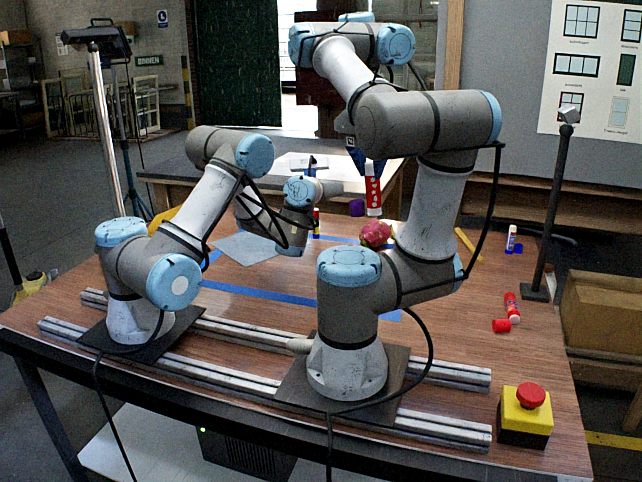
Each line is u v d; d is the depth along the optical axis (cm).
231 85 677.5
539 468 52.9
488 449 55.3
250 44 639.4
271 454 100.0
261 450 100.6
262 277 102.4
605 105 106.5
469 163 51.5
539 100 112.6
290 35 59.6
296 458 111.0
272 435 62.0
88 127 707.5
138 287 62.5
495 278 99.9
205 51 669.3
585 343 150.0
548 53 106.8
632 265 252.0
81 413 152.6
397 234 61.8
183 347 78.5
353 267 56.3
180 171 167.6
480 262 106.0
